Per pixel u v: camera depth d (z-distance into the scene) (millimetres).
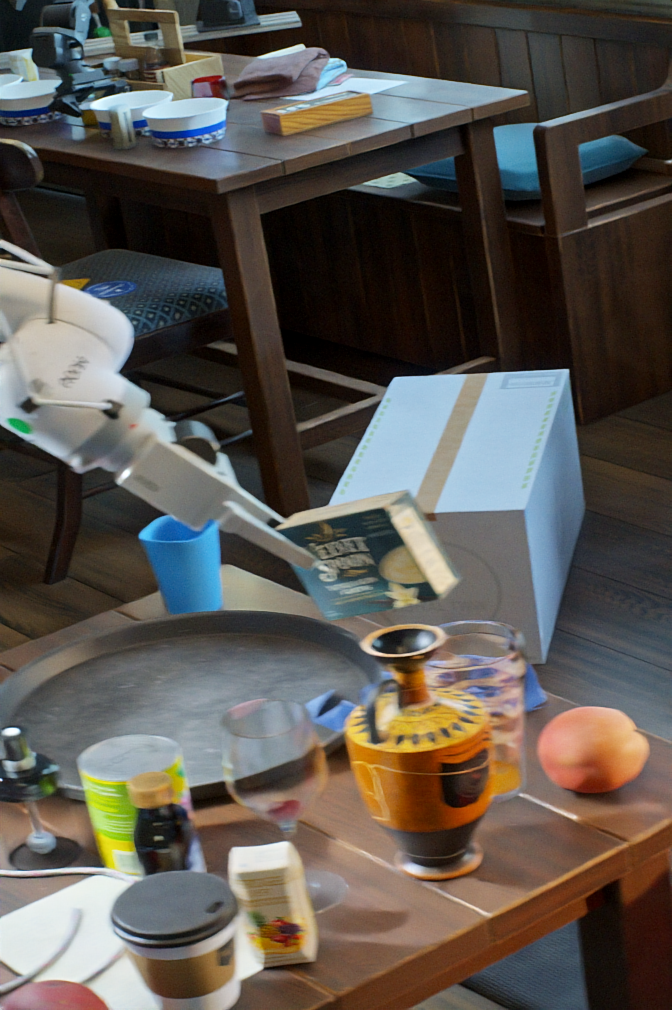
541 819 1795
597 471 4255
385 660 1647
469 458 3645
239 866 1605
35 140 4319
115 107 4116
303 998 1602
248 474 4452
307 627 2136
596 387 4465
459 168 4286
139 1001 1620
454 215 4498
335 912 1705
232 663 2112
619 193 4459
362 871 1755
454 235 4566
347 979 1618
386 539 1657
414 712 1673
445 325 4713
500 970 2786
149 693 2075
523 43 4842
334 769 1912
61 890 1779
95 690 2094
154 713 2037
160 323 4049
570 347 4401
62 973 1666
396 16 5107
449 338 4721
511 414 3804
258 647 2136
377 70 5268
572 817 1795
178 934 1537
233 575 2309
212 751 1957
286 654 2115
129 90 4499
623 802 1803
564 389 3913
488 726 1685
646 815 1780
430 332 4767
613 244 4383
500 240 4341
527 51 4844
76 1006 1523
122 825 1763
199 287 4103
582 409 4459
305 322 5105
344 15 5279
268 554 4080
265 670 2090
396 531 1649
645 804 1796
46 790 1778
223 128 4132
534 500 3530
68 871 1797
